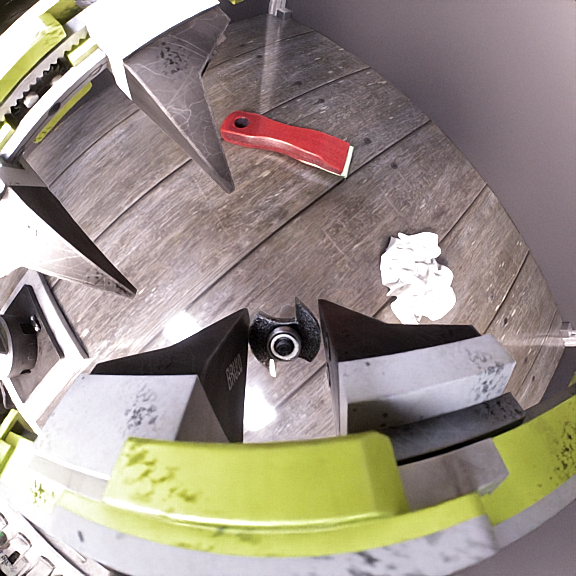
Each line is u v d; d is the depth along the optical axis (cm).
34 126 5.2
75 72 5.2
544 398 42.0
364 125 43.8
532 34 15.4
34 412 28.2
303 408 36.4
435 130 46.4
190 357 6.7
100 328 33.8
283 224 39.3
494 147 38.9
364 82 45.7
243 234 38.3
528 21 13.9
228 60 42.3
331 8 38.1
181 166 38.3
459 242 43.3
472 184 45.9
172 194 37.6
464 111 38.7
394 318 39.8
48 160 35.0
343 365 5.4
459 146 46.0
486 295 43.0
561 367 43.0
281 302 37.9
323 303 10.8
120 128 37.7
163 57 5.6
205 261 37.1
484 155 42.3
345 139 42.7
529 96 25.0
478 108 35.6
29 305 29.1
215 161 8.5
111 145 37.1
